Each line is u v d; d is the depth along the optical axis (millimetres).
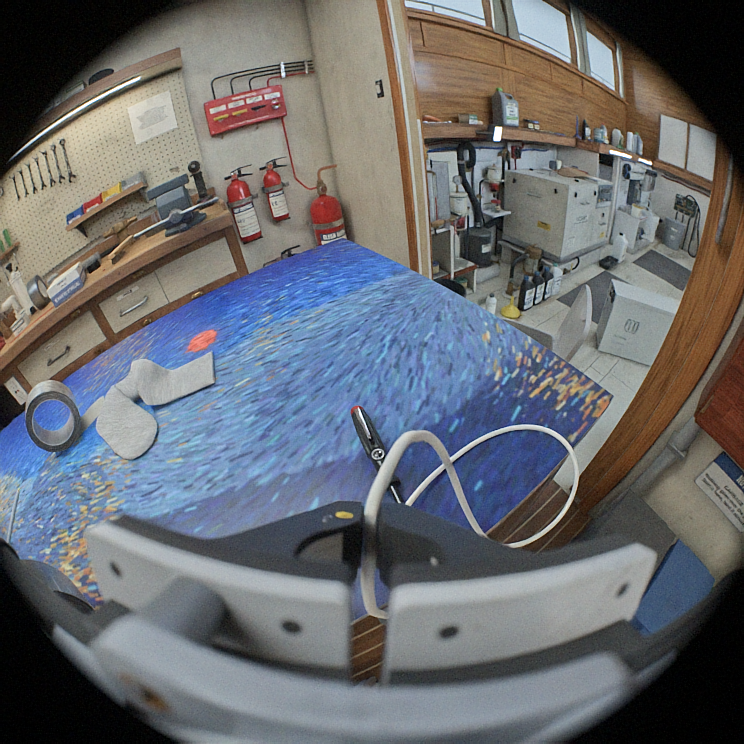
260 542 59
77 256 915
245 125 1011
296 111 1100
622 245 2019
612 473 684
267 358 402
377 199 1201
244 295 558
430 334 393
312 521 78
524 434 268
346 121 1062
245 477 273
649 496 574
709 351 341
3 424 903
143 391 347
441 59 1168
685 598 288
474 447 268
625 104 2008
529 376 319
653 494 560
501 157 1811
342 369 367
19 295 685
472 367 342
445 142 1545
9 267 601
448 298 451
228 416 334
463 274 1932
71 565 184
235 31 679
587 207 1639
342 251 642
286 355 401
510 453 257
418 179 958
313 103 1108
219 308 537
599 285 1882
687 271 2026
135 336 531
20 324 575
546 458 245
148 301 800
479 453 263
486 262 1974
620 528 480
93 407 377
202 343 457
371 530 92
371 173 1133
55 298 575
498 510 221
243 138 1070
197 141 968
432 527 77
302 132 1185
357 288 506
